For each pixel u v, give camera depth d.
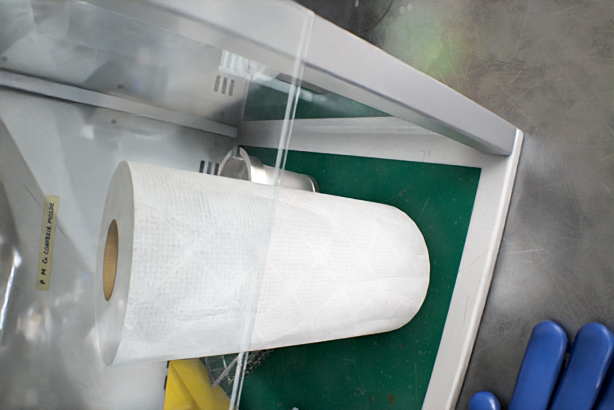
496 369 0.237
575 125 0.216
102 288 0.206
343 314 0.230
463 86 0.284
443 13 0.305
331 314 0.223
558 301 0.212
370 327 0.259
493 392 0.236
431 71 0.310
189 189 0.185
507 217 0.246
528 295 0.228
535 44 0.240
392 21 0.353
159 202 0.169
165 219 0.166
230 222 0.186
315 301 0.211
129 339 0.157
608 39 0.202
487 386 0.240
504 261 0.244
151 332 0.161
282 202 0.219
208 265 0.171
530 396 0.205
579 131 0.213
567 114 0.220
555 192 0.222
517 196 0.242
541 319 0.219
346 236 0.232
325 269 0.214
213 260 0.173
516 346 0.229
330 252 0.219
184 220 0.171
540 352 0.207
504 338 0.236
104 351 0.185
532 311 0.224
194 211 0.176
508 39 0.256
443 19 0.305
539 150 0.233
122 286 0.162
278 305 0.197
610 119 0.199
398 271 0.253
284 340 0.219
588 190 0.206
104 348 0.186
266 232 0.196
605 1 0.203
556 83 0.227
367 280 0.234
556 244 0.218
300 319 0.210
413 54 0.328
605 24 0.203
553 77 0.229
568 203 0.215
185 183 0.188
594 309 0.196
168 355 0.180
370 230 0.249
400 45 0.342
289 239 0.203
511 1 0.256
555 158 0.224
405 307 0.266
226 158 0.376
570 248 0.211
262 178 0.341
